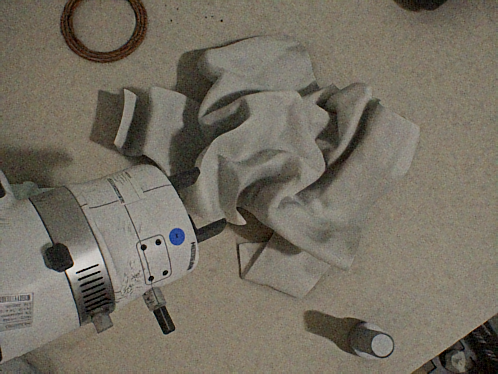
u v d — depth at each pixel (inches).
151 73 21.17
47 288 10.93
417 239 20.05
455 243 20.03
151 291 12.60
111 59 21.14
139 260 12.17
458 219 20.18
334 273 19.82
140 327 19.47
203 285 19.73
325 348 19.35
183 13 21.62
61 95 21.00
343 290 19.71
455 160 20.58
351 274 19.82
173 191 12.95
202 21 21.56
